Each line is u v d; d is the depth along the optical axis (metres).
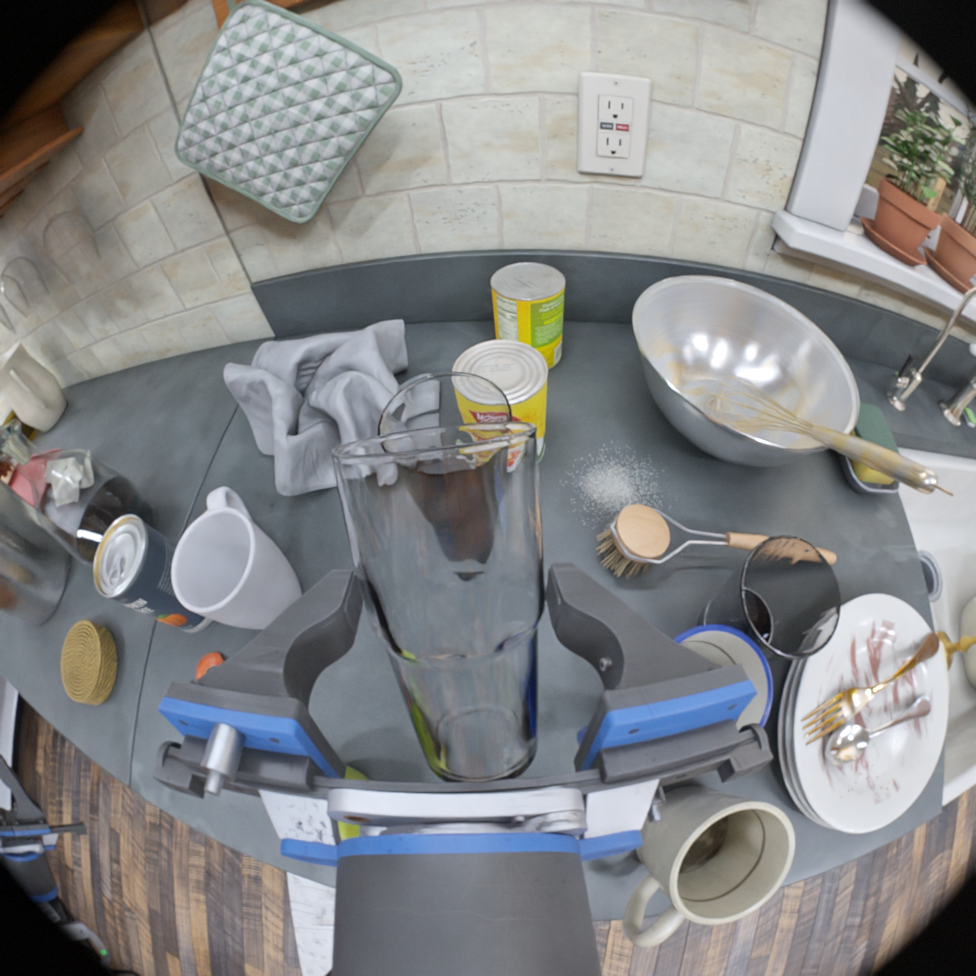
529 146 0.315
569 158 0.323
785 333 0.372
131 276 0.416
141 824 0.807
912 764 0.168
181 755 0.074
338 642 0.131
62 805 0.753
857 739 0.196
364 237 0.417
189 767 0.075
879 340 0.408
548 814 0.065
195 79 0.202
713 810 0.162
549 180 0.348
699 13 0.155
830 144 0.218
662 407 0.349
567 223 0.391
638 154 0.302
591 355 0.465
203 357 0.554
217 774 0.065
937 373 0.412
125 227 0.341
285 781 0.076
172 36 0.142
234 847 0.217
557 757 0.261
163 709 0.073
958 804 0.524
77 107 0.156
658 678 0.101
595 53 0.218
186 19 0.131
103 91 0.159
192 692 0.080
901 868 0.494
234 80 0.187
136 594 0.243
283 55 0.179
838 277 0.362
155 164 0.277
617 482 0.376
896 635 0.232
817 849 0.178
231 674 0.097
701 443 0.330
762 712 0.182
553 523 0.360
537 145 0.314
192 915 0.633
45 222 0.277
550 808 0.066
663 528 0.303
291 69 0.193
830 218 0.292
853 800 0.170
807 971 0.383
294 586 0.314
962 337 0.341
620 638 0.117
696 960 0.553
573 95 0.261
